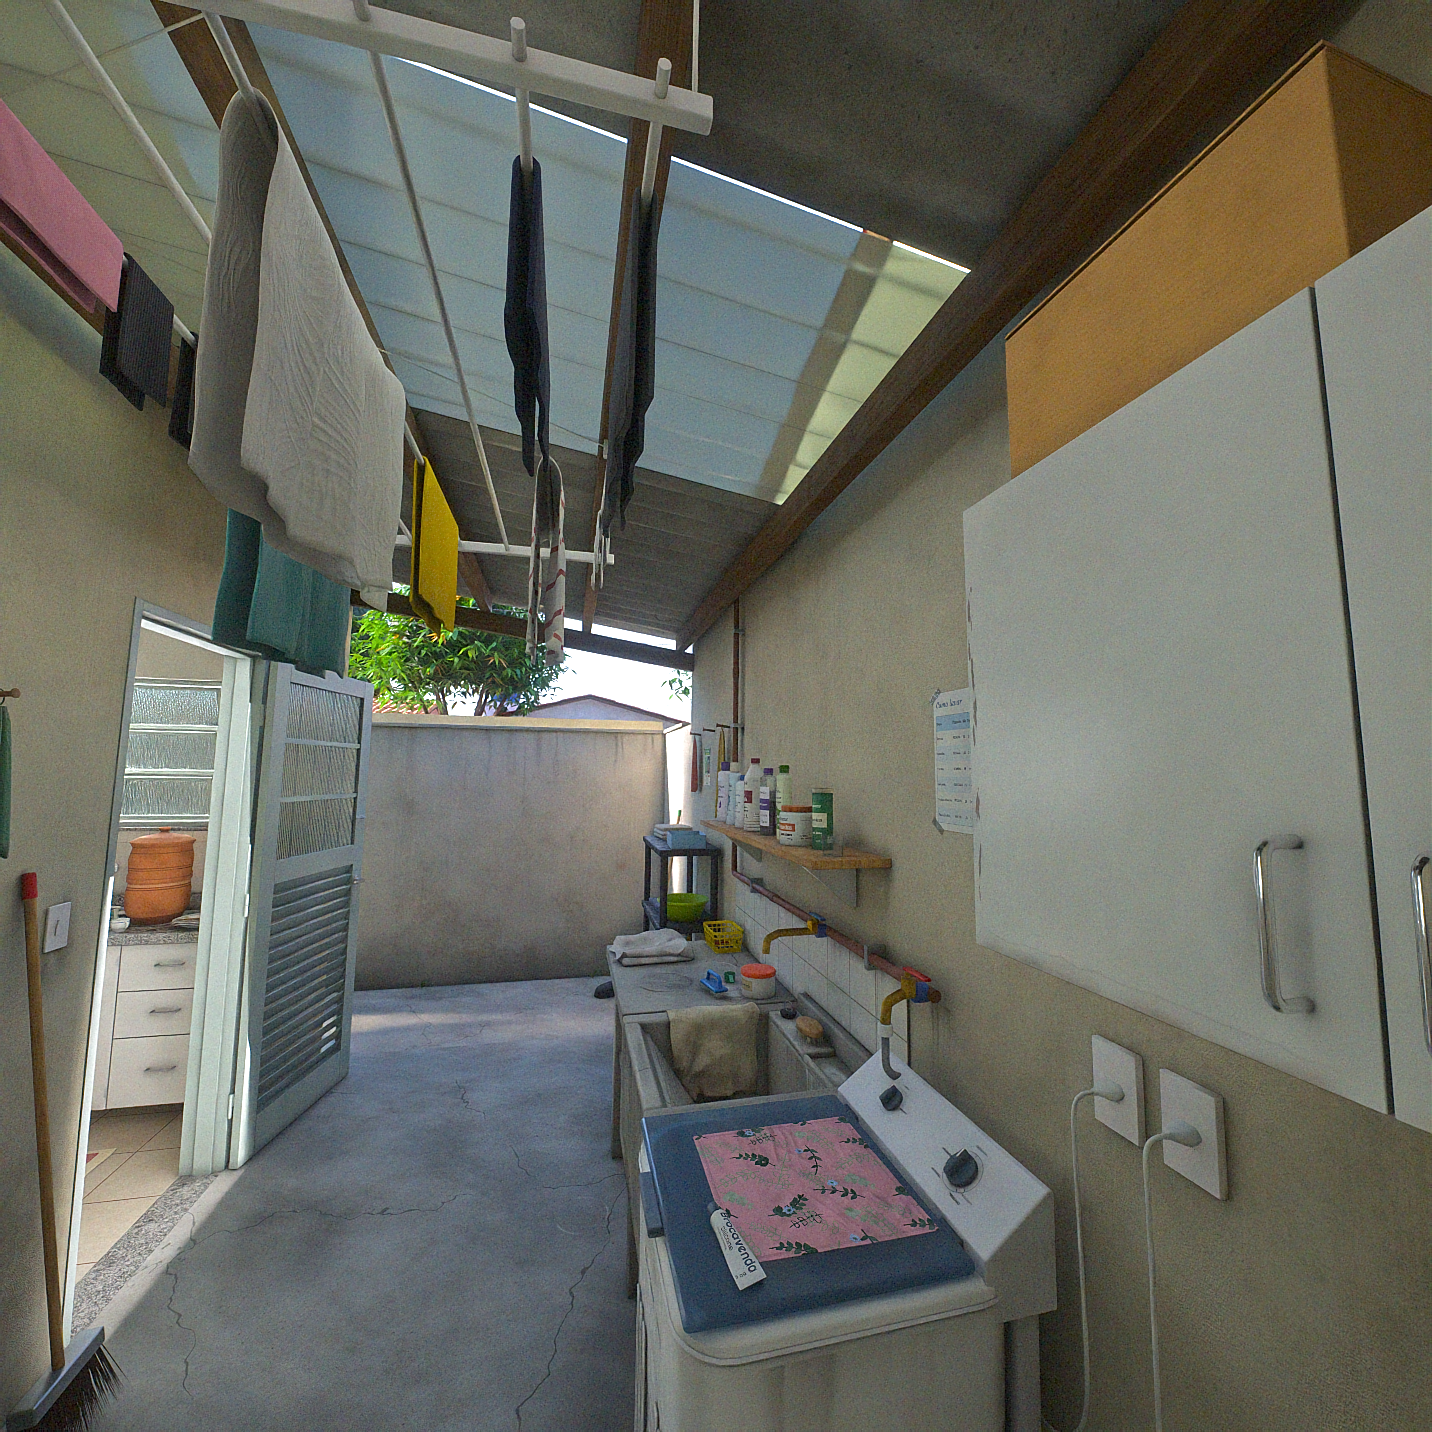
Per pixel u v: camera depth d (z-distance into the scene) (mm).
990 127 910
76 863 1649
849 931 1730
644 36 733
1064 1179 965
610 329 1302
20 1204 1495
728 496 2118
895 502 1565
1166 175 853
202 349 487
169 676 3293
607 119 973
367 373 777
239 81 486
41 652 1515
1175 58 715
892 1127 1144
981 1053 1169
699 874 3679
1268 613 445
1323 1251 632
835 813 1849
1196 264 540
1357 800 390
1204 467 495
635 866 5003
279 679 2651
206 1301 1824
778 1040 1871
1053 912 633
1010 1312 849
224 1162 2432
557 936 4808
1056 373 692
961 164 942
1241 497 466
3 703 1416
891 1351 800
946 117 902
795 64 860
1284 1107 674
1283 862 430
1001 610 728
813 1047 1715
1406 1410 562
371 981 4471
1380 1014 375
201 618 2176
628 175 909
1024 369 740
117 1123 2731
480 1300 1853
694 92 507
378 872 4553
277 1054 2883
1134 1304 838
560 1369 1640
